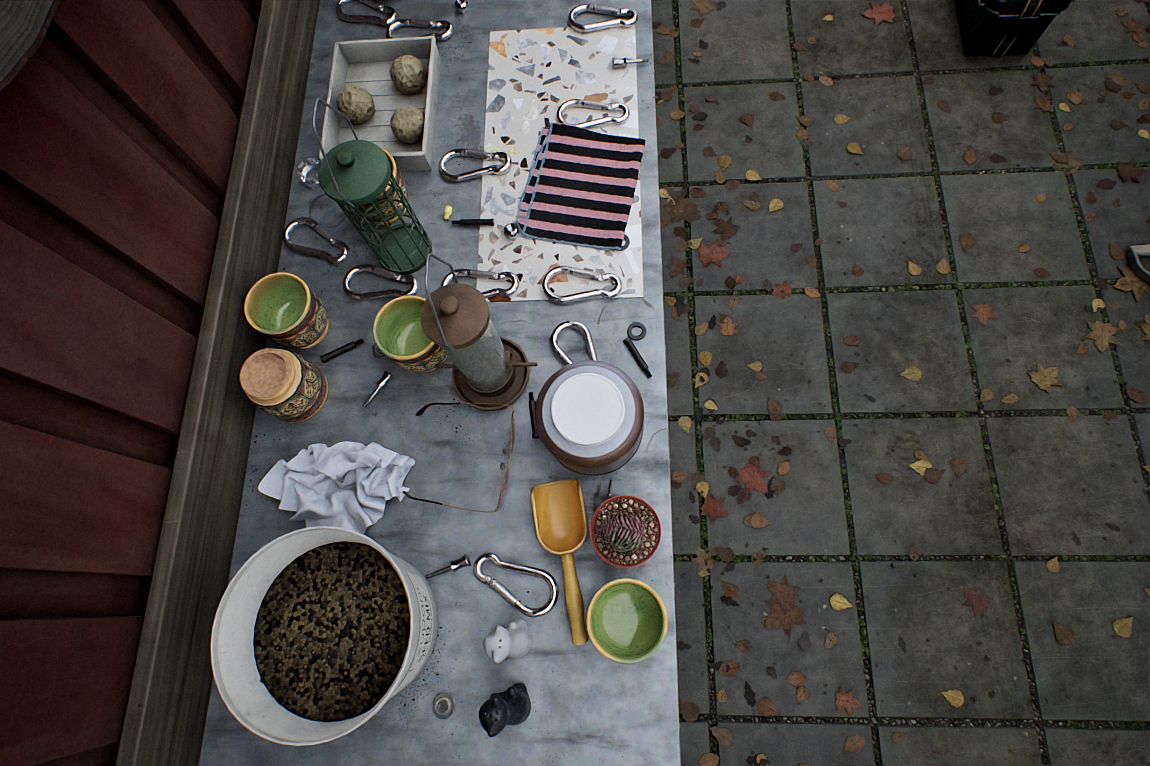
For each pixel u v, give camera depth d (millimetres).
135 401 755
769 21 2131
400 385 944
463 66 1111
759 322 1818
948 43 2049
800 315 1814
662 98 2069
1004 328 1758
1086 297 1765
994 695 1497
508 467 853
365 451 866
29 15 556
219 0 932
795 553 1627
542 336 950
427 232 1018
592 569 845
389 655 741
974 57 2026
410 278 983
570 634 824
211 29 913
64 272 664
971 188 1891
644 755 776
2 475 595
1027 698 1490
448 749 795
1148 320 1730
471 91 1094
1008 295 1785
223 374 875
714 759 1503
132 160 761
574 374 784
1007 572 1573
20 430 614
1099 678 1491
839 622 1571
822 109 2013
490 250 997
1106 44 2001
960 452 1668
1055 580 1559
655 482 873
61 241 685
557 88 1079
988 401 1702
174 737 769
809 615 1581
